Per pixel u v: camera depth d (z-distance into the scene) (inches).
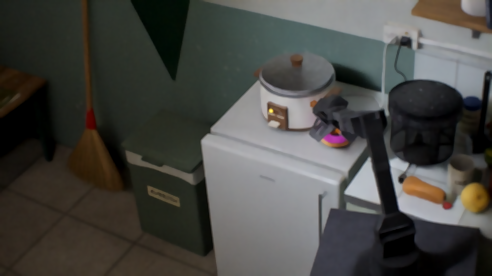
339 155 100.13
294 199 101.63
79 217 142.22
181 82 132.03
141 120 142.73
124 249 135.18
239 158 102.68
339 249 85.93
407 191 92.29
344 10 107.85
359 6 106.24
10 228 140.76
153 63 132.98
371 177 96.41
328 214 90.48
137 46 132.71
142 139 127.45
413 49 105.55
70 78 146.80
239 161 102.99
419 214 90.70
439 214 90.44
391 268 79.06
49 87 151.77
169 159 123.18
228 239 113.21
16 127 156.03
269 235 108.08
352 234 87.61
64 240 137.65
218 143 103.87
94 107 147.77
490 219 89.10
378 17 105.65
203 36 123.84
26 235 139.11
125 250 134.97
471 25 89.23
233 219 110.13
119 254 134.28
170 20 7.46
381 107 107.66
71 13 136.74
